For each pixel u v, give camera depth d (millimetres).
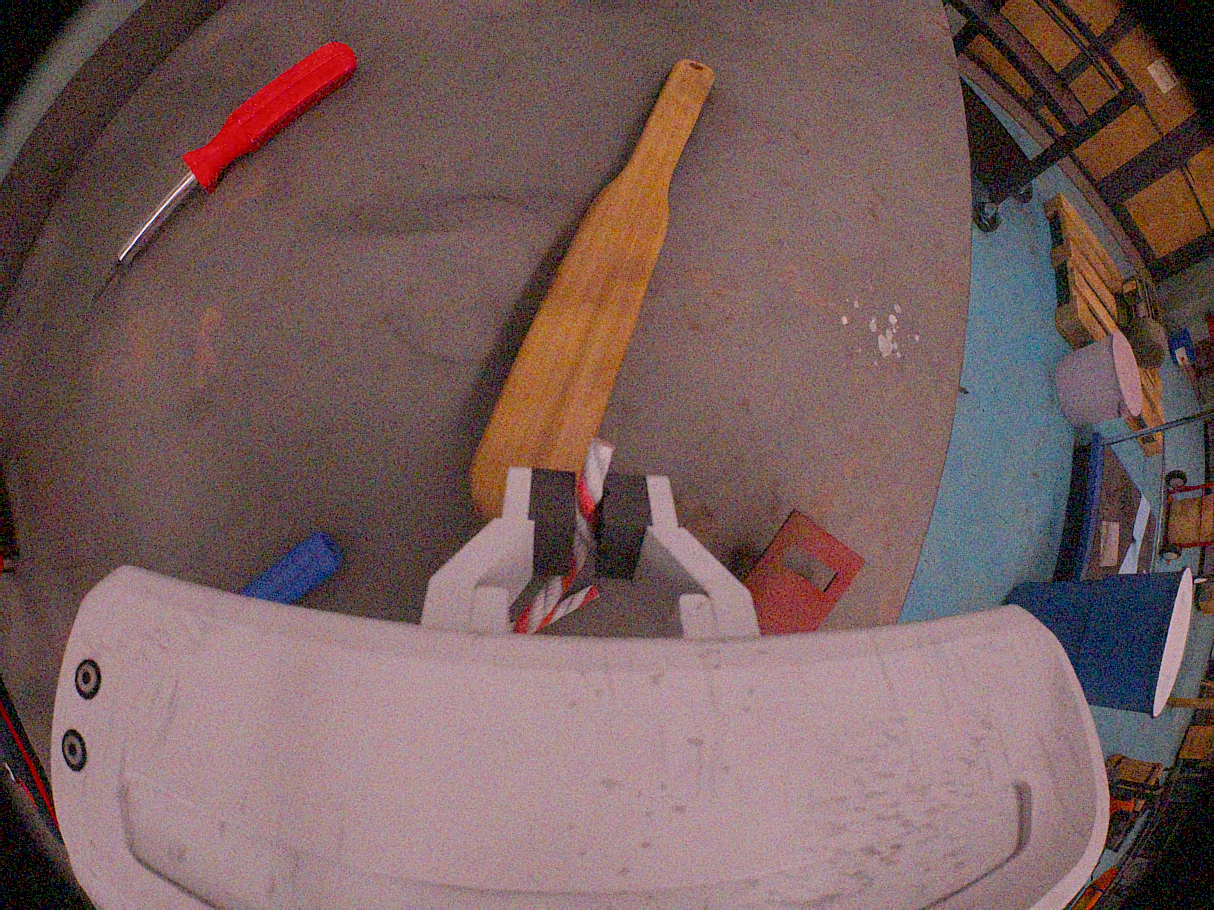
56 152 134
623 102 228
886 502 216
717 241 222
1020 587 1190
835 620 205
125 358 174
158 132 189
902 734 61
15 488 145
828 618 205
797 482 211
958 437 1247
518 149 215
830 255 231
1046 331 1403
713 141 231
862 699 66
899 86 272
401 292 199
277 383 186
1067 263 1373
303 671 59
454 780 53
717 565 95
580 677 66
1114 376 1054
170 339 179
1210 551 1523
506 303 204
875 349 226
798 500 210
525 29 230
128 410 171
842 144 247
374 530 185
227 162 183
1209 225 904
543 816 51
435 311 199
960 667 70
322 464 185
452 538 189
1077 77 1192
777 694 67
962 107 287
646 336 210
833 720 63
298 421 186
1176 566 1521
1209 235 967
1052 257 1483
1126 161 1373
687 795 55
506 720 60
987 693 65
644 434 204
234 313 186
